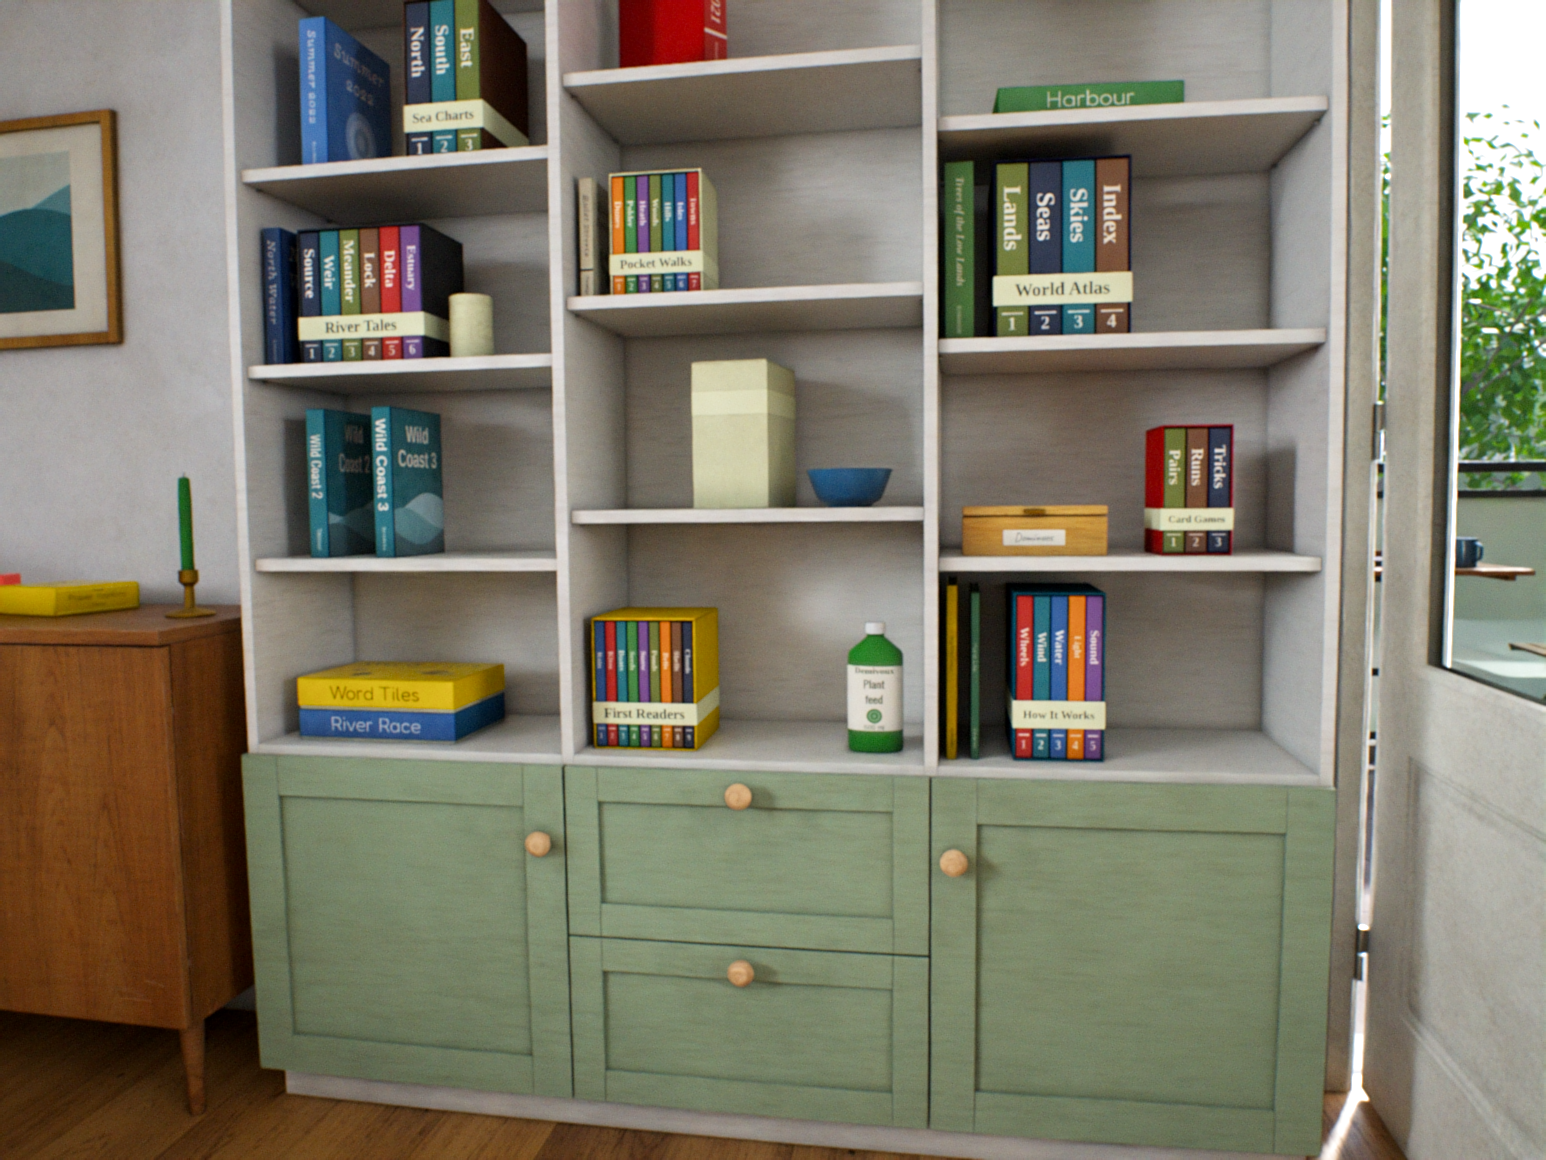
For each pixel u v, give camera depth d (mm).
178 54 1994
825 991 1563
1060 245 1498
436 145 1640
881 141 1757
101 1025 2032
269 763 1680
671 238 1590
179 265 2024
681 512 1573
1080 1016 1503
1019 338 1475
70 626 1676
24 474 2116
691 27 1570
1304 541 1505
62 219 2052
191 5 1982
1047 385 1742
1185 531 1499
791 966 1560
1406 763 1587
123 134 2025
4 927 1710
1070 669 1529
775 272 1802
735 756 1596
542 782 1604
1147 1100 1495
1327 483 1409
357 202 1780
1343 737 1720
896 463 1792
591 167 1685
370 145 1792
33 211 2062
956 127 1468
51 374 2089
